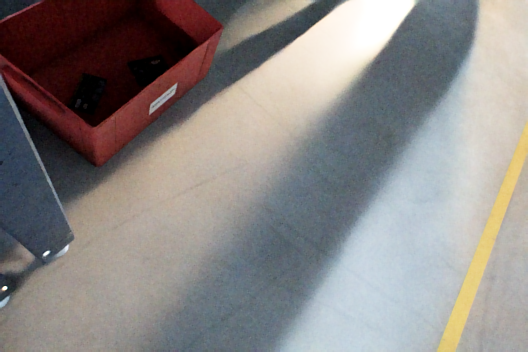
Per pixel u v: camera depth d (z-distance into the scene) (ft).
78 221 2.656
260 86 3.705
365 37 4.580
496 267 3.905
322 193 3.483
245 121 3.484
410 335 3.247
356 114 4.026
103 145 2.578
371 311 3.202
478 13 5.777
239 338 2.741
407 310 3.331
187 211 2.965
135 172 2.935
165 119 3.201
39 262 2.478
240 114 3.494
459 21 5.495
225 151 3.290
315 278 3.135
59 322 2.393
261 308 2.881
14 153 1.196
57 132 2.731
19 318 2.330
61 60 3.028
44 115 2.612
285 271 3.064
